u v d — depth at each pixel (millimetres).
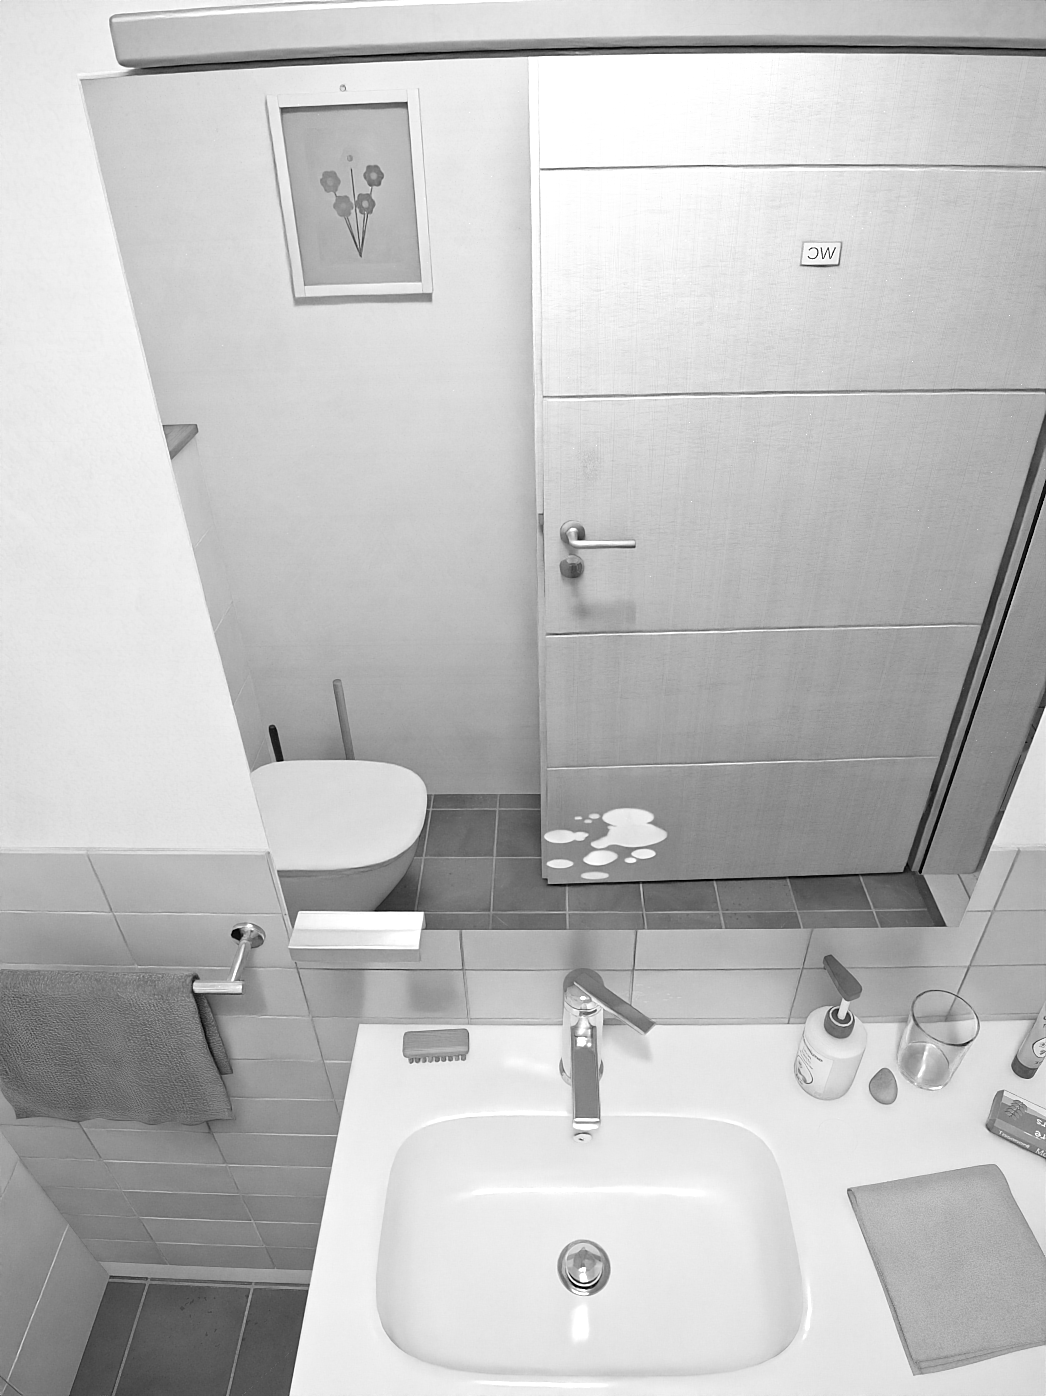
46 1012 974
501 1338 927
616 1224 1024
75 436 690
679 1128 1015
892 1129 978
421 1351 903
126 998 951
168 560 752
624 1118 1010
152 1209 1438
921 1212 896
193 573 759
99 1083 1058
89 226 602
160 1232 1489
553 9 392
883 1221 890
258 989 1079
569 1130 1024
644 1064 1056
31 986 950
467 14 393
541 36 398
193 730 859
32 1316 1370
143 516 729
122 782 900
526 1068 1056
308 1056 1160
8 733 866
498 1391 785
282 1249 1512
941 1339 799
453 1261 991
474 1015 1100
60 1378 1438
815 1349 804
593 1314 946
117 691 833
